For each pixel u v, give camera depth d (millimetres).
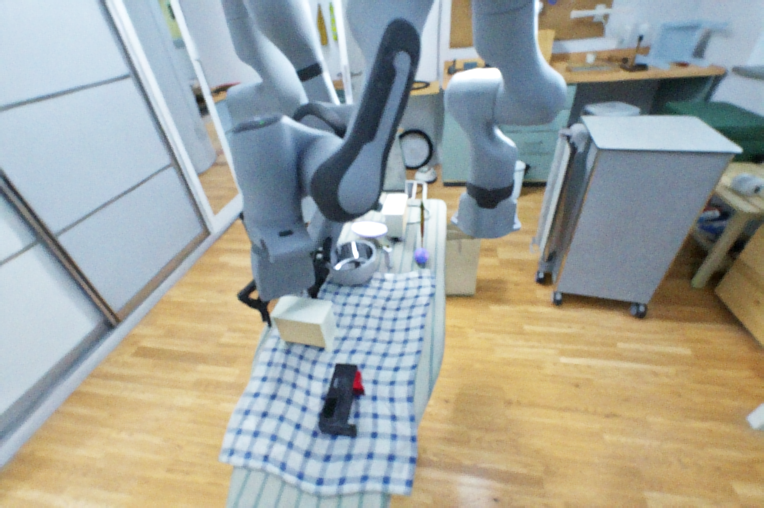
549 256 1891
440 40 2856
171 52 2087
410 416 525
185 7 3034
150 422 1476
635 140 1338
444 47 2882
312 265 586
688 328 1634
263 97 831
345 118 602
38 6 1442
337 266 836
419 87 2728
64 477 1322
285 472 476
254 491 461
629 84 2816
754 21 2014
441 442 1310
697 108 2076
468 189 857
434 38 2805
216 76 3357
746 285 1545
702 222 1997
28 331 1481
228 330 1873
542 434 1303
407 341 641
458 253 1744
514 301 1869
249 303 572
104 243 1764
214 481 1266
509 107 692
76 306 1675
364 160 420
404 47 400
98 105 1708
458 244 1710
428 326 667
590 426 1312
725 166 1232
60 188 1550
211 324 1920
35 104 1444
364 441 501
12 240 1414
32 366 1500
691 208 1351
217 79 3373
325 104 609
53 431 1480
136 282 1960
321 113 592
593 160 1401
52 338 1575
